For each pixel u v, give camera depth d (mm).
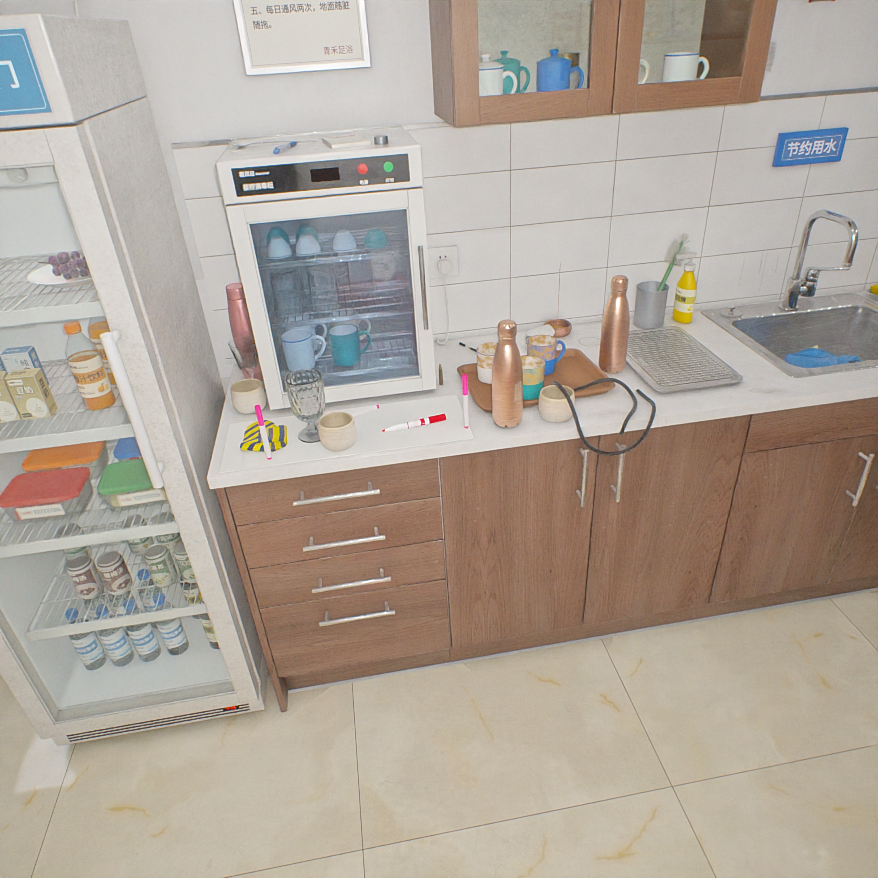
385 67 1614
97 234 1150
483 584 1804
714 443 1680
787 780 1690
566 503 1702
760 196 1939
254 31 1519
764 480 1777
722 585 1973
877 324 2012
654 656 2038
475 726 1868
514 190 1812
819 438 1731
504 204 1827
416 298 1566
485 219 1840
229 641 1706
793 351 2098
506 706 1917
